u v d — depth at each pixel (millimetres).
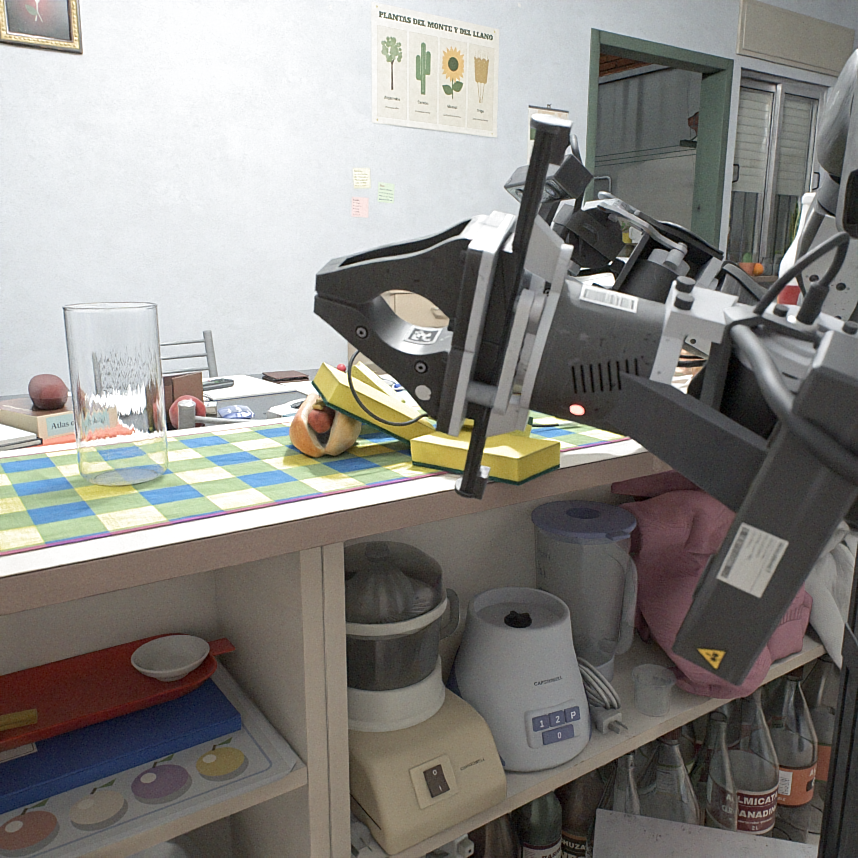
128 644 812
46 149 2453
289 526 558
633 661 1148
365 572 856
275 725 756
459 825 823
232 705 737
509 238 312
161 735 690
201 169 2727
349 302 336
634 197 6149
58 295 2547
